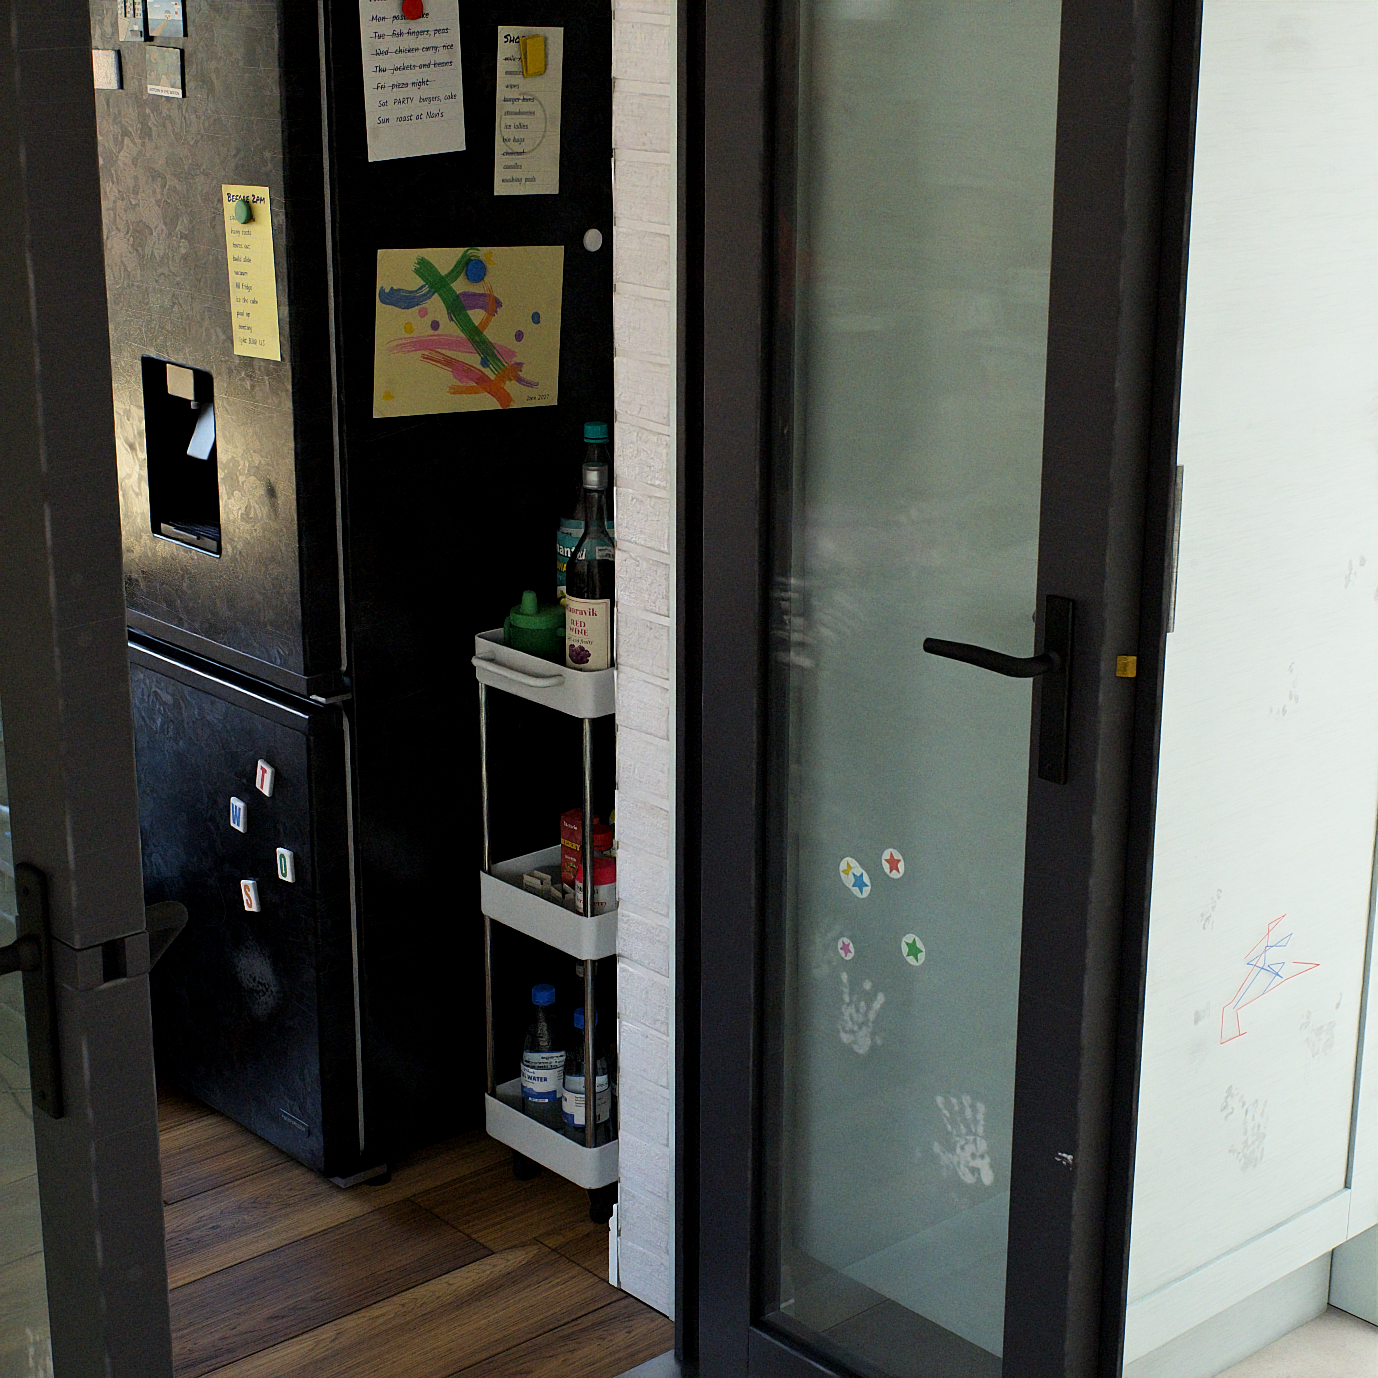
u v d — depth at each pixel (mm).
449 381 3354
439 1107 3621
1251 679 2781
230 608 3413
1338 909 3001
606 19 3394
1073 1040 2526
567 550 3374
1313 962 2990
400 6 3178
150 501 3515
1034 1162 2598
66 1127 1796
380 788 3426
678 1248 3140
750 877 2840
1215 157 2543
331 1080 3480
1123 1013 2544
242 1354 3198
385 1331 3250
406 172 3238
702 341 2813
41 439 1632
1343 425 2791
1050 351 2379
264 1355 3196
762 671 2776
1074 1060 2530
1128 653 2428
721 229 2675
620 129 2915
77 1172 1797
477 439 3406
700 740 2946
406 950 3518
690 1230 3136
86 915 1730
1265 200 2612
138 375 3474
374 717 3394
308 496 3248
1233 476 2679
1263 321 2654
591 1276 3381
